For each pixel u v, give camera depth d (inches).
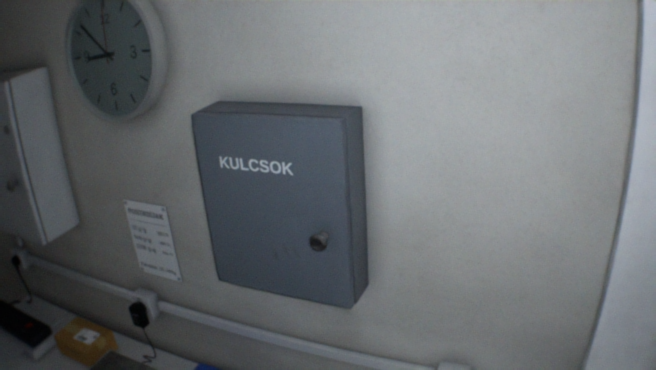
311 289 38.38
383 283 40.06
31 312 59.61
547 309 35.29
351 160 34.10
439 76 31.95
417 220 36.70
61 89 46.47
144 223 48.44
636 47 25.98
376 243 38.84
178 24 37.94
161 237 48.18
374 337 42.69
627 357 27.17
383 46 32.58
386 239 38.35
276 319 46.41
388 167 35.95
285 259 38.19
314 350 45.20
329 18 33.19
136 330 57.33
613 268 25.63
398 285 39.59
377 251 39.09
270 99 37.45
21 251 61.24
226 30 36.53
